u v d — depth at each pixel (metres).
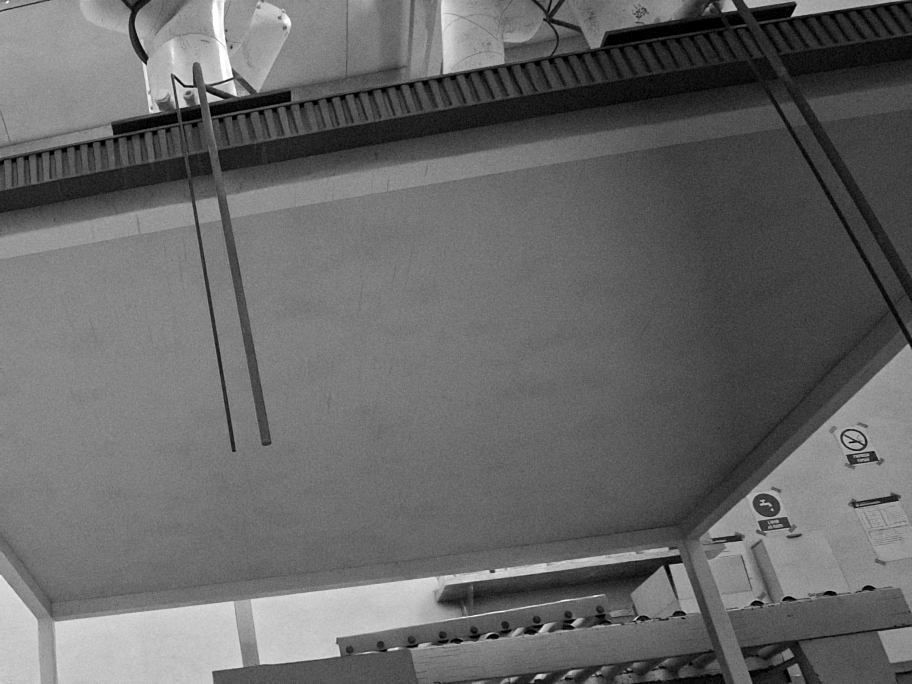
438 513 1.697
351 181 0.859
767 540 3.968
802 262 1.054
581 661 2.051
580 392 1.313
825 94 0.782
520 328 1.156
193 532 1.715
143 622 4.578
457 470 1.531
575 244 1.009
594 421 1.397
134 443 1.385
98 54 5.350
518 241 1.001
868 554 3.948
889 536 3.957
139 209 0.885
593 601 2.122
